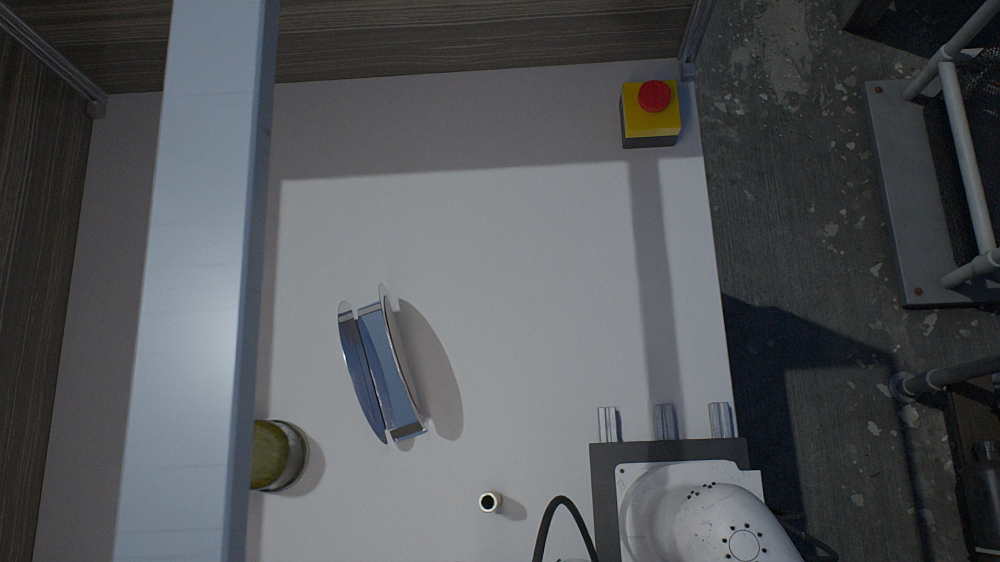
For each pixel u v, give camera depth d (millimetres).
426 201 927
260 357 882
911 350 1640
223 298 233
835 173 1770
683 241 891
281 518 827
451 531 812
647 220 902
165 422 223
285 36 888
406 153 948
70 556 830
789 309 1683
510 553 802
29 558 828
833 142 1793
